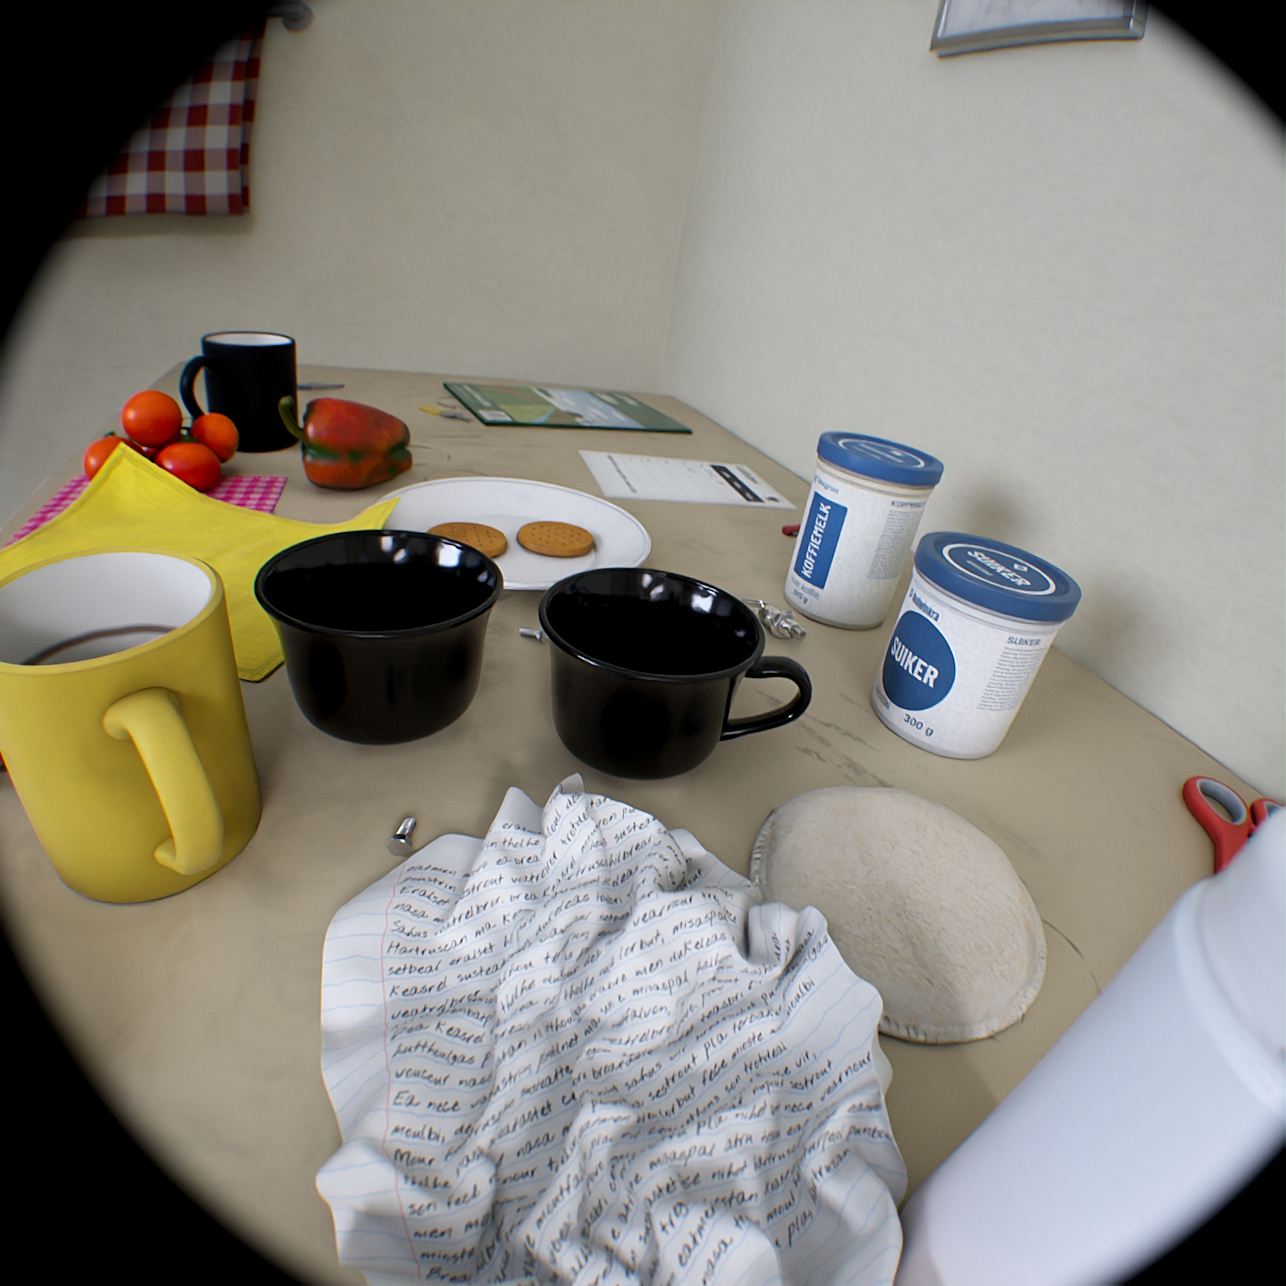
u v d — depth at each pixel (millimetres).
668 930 199
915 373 662
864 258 715
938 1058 211
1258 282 375
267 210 856
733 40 924
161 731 160
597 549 506
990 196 558
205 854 175
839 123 730
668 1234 137
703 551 559
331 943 197
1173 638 451
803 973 204
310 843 237
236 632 336
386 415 516
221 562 392
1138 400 461
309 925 209
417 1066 163
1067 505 522
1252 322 383
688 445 870
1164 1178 85
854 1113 171
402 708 268
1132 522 474
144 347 871
